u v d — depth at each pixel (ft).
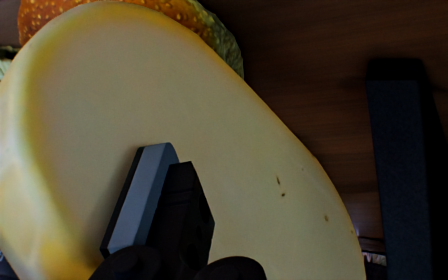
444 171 0.921
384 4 0.734
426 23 0.742
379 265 1.368
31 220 0.436
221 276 0.332
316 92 0.938
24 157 0.435
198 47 0.665
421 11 0.726
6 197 0.452
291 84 0.937
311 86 0.927
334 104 0.953
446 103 0.871
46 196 0.432
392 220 0.885
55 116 0.470
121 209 0.422
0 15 0.977
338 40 0.818
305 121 1.019
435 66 0.808
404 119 0.809
